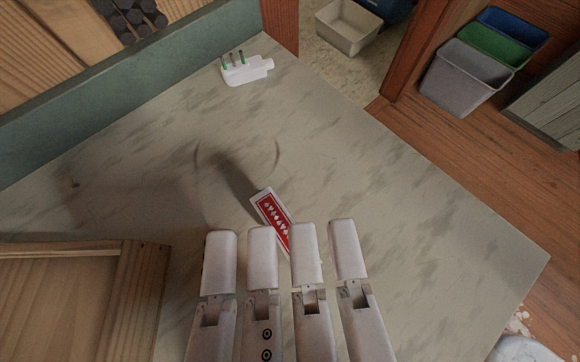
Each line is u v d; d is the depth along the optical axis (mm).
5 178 257
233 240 107
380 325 83
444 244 239
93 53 251
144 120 299
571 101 1078
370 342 79
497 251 236
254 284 95
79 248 181
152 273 205
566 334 972
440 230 245
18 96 234
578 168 1253
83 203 258
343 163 274
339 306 95
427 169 271
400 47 1153
